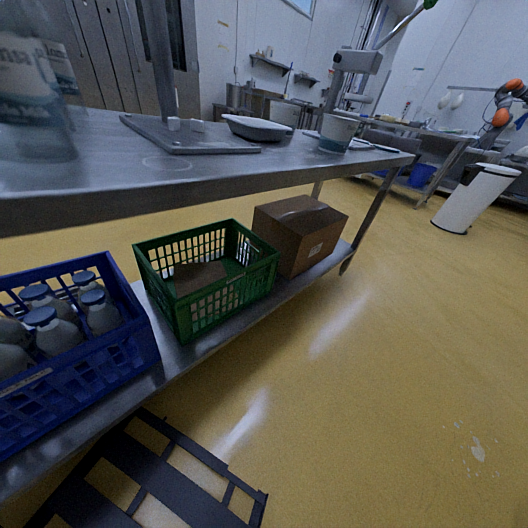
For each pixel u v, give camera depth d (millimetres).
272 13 4055
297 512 607
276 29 4244
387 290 1430
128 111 2556
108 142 339
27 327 636
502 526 669
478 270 1867
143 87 2537
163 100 464
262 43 4190
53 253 1182
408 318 1258
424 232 2343
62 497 549
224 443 683
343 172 573
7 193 183
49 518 539
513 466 793
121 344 483
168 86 452
